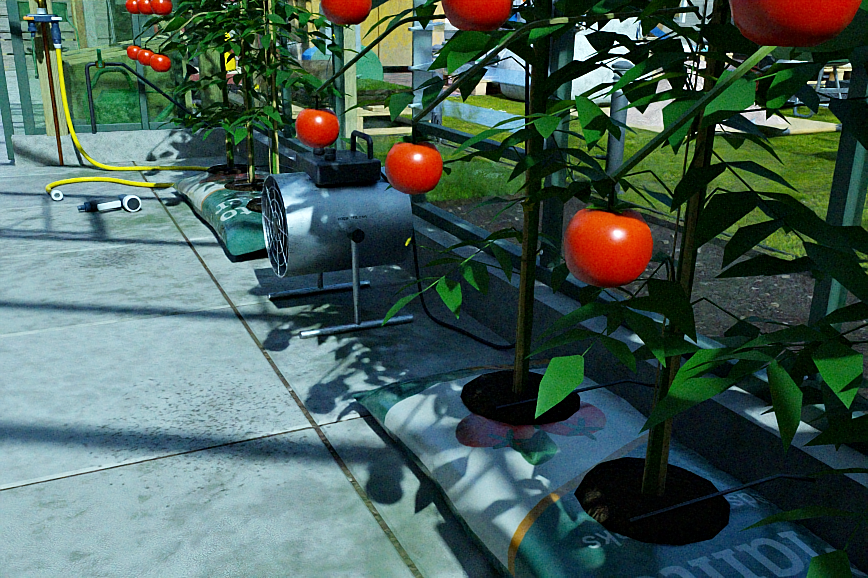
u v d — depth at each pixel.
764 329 1.753
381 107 4.296
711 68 0.748
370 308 1.774
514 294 1.556
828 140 4.350
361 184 1.630
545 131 0.691
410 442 1.118
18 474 1.121
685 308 0.738
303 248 1.572
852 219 0.966
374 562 0.950
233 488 1.096
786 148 4.021
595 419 1.086
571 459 0.987
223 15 2.236
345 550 0.973
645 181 3.200
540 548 0.845
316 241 1.577
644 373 1.229
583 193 0.823
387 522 1.032
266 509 1.051
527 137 0.929
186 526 1.014
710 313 1.844
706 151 0.775
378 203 1.624
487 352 1.551
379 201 1.626
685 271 0.810
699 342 1.217
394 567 0.945
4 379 1.406
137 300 1.799
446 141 4.032
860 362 0.517
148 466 1.145
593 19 0.714
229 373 1.445
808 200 2.897
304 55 7.122
